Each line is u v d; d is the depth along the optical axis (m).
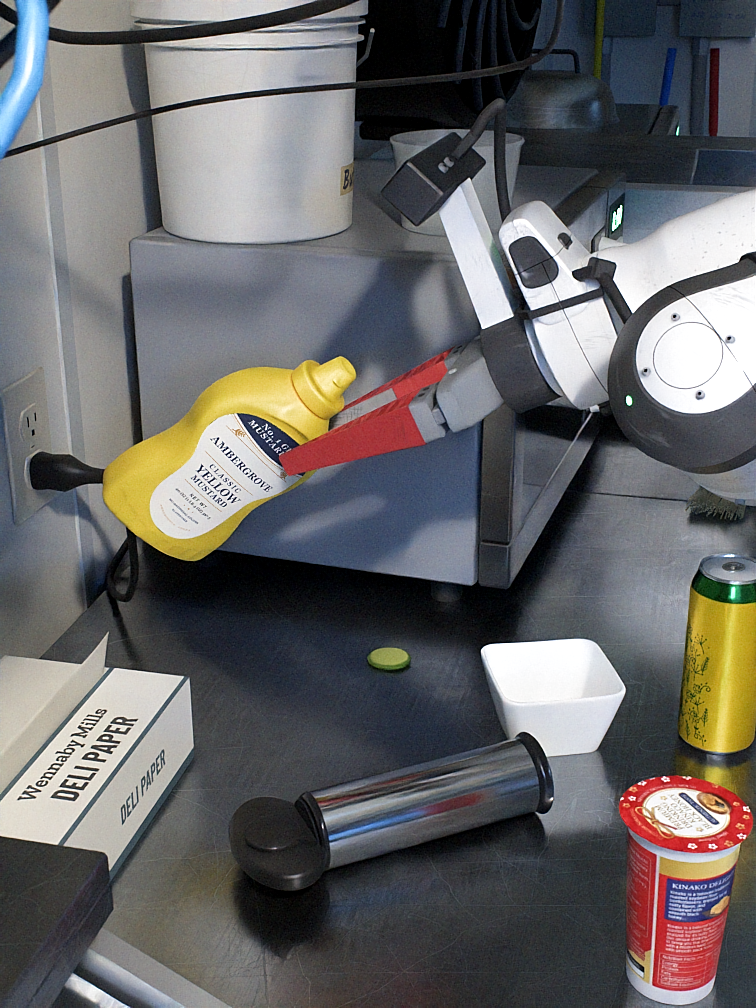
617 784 0.964
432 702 1.068
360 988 0.778
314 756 0.998
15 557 1.124
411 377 0.938
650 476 1.510
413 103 1.390
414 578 1.273
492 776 0.892
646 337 0.710
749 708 0.981
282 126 1.110
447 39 1.596
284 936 0.819
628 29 3.824
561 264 0.819
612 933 0.820
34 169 1.098
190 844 0.902
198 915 0.837
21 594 1.140
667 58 3.725
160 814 0.933
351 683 1.095
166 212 1.179
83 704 0.940
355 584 1.262
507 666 1.042
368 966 0.795
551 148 1.829
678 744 1.011
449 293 1.094
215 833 0.913
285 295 1.141
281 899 0.850
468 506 1.157
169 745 0.947
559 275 0.821
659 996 0.765
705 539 1.352
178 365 1.198
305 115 1.115
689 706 0.991
